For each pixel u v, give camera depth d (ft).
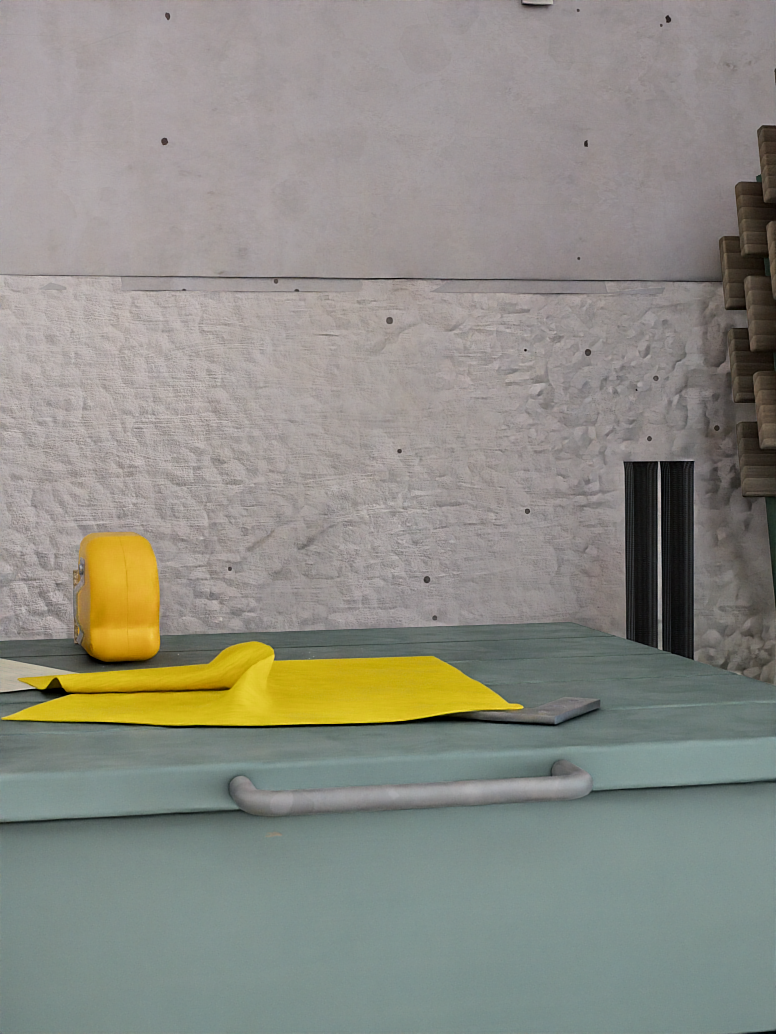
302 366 4.378
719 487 4.612
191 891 2.449
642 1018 2.596
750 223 4.211
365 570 4.425
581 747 2.516
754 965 2.629
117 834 2.424
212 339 4.323
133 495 4.295
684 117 4.543
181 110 4.275
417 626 4.461
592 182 4.498
